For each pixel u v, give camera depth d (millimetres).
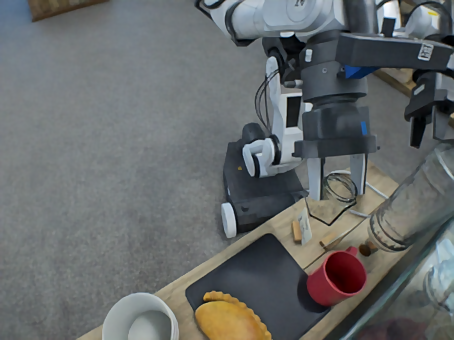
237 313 439
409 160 1947
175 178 1775
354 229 590
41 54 2847
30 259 1387
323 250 557
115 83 2452
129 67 2634
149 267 1400
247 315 441
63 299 1269
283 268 530
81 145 1941
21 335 1136
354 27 289
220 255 545
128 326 398
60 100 2285
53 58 2776
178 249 1469
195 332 454
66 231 1507
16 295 1257
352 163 373
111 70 2597
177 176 1786
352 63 215
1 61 2791
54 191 1679
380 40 205
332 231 585
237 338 411
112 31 3191
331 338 395
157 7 3725
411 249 525
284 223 595
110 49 2882
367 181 676
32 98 2308
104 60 2725
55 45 2981
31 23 3494
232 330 418
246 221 1384
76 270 1369
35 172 1771
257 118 2184
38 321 1190
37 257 1397
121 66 2646
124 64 2671
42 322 1189
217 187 1739
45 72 2591
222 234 1533
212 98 2336
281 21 333
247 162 1507
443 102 388
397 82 2535
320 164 339
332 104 321
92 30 3225
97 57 2768
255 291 501
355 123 330
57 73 2573
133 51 2849
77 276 1349
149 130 2058
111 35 3116
